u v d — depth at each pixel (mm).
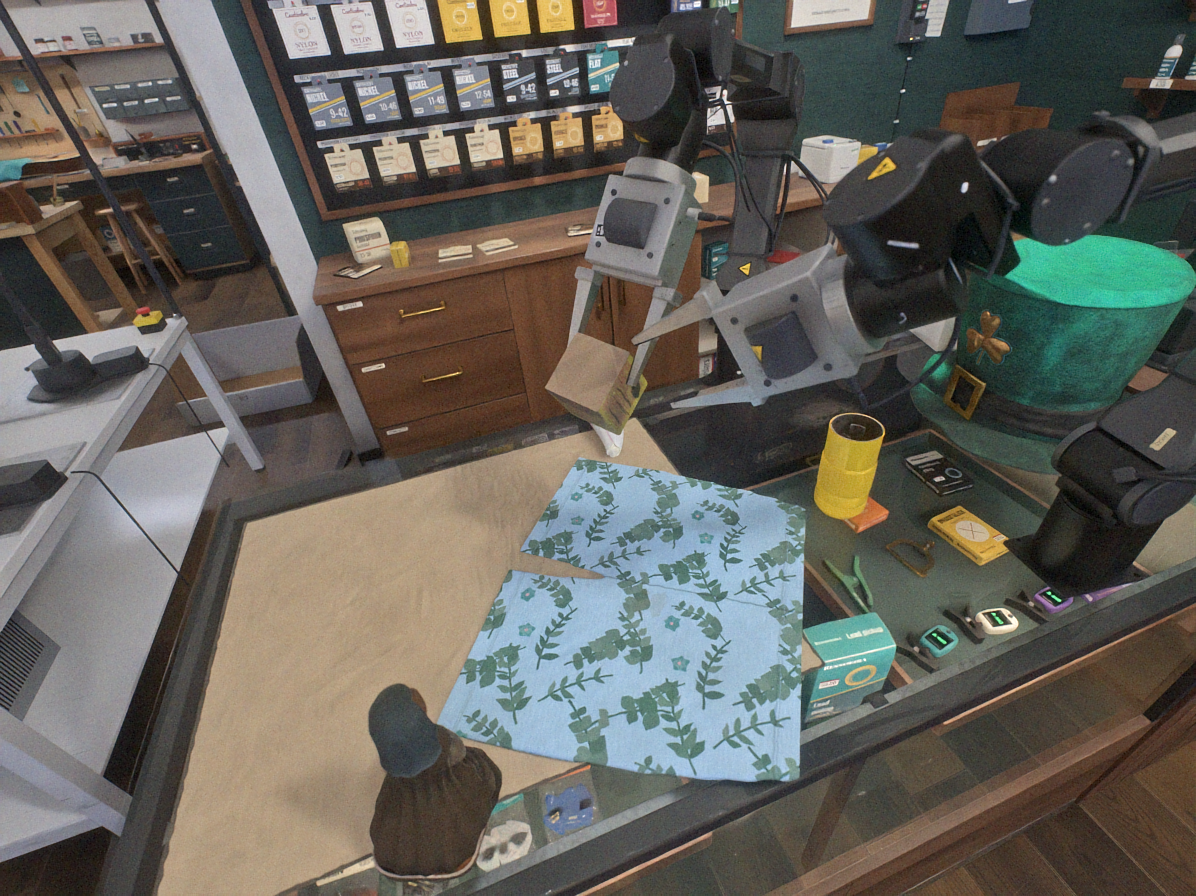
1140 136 299
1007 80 2423
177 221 4521
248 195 1735
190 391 2890
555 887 400
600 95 1897
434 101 1658
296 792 459
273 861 421
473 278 1720
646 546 637
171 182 4372
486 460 803
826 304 368
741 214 804
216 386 2202
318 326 2019
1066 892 1088
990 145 336
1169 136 311
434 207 1932
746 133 764
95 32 4101
